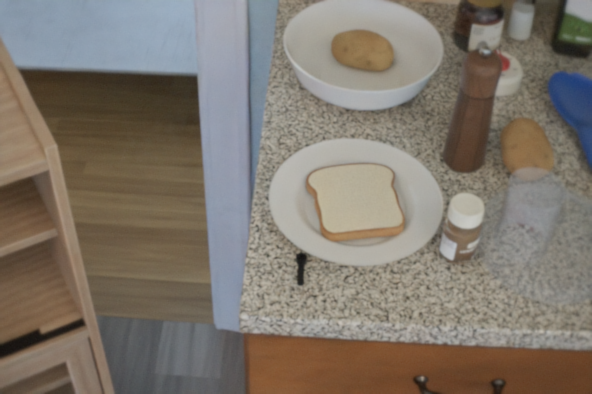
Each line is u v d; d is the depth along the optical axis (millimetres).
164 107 2615
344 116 1204
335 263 1022
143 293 2131
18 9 2567
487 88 1035
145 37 2471
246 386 1142
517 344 975
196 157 2467
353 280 1005
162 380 1959
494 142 1174
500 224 1070
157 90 2670
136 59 2399
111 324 2063
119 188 2377
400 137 1176
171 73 2366
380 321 966
